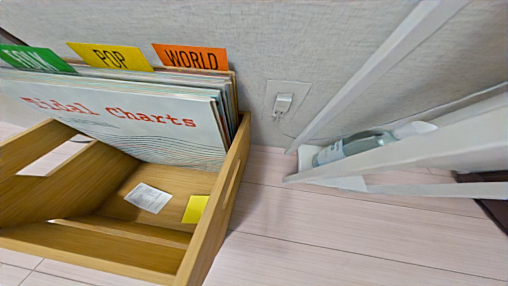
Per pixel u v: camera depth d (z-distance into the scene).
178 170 0.360
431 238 0.279
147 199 0.303
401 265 0.249
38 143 0.196
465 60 0.122
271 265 0.245
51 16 0.141
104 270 0.146
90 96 0.135
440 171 0.391
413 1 0.093
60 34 0.160
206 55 0.145
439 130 0.061
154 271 0.147
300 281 0.232
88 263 0.149
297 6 0.105
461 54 0.118
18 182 0.187
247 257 0.252
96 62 0.154
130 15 0.128
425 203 0.328
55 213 0.230
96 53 0.144
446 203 0.329
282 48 0.137
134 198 0.305
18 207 0.191
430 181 0.368
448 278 0.239
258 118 0.278
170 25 0.132
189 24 0.128
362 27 0.111
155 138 0.208
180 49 0.144
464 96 0.157
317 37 0.123
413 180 0.369
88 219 0.254
